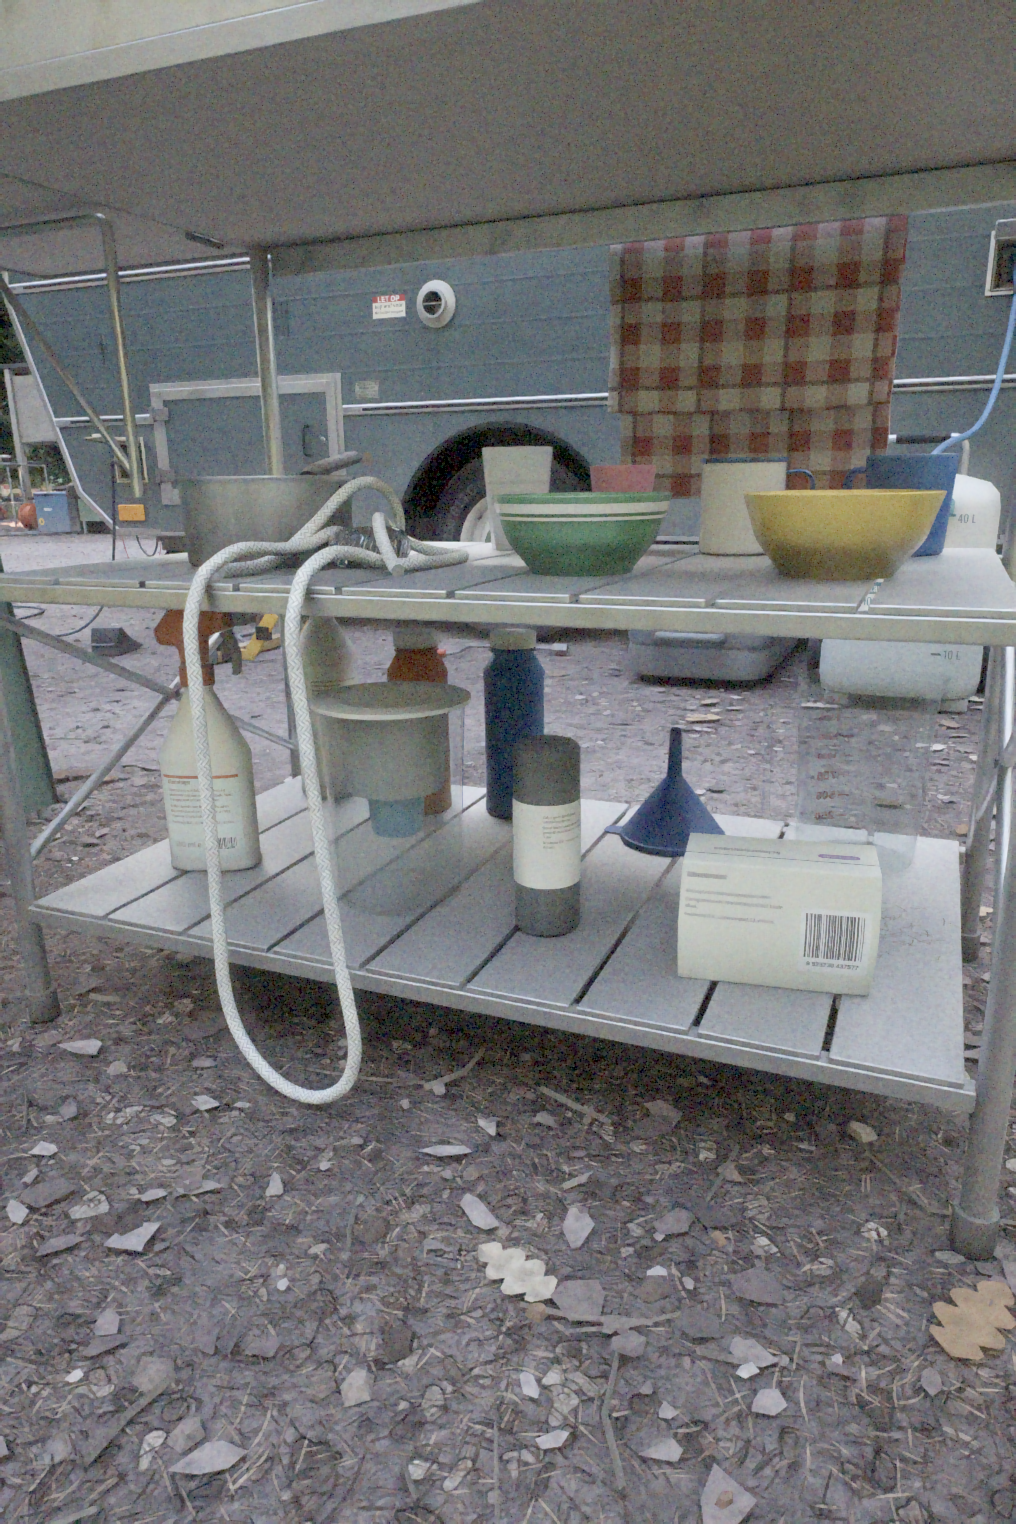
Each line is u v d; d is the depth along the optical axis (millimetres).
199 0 659
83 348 3490
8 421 16460
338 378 3148
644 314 1093
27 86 713
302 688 750
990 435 2515
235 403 3309
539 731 1166
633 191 995
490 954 856
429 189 977
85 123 782
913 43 658
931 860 1038
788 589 687
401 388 3081
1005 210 2378
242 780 1017
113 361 3457
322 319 3119
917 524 713
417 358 3035
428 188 974
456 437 3049
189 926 914
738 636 2422
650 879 1001
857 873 748
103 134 807
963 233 2422
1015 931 621
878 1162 782
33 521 10496
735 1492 532
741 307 1056
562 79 709
